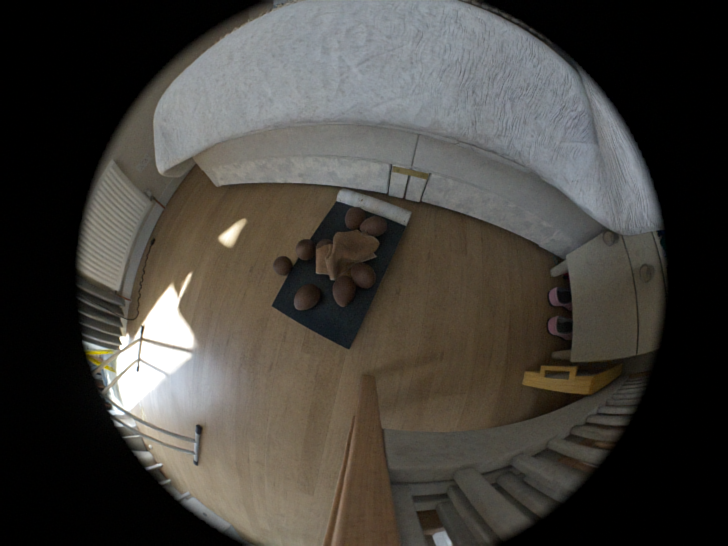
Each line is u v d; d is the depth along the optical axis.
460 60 0.104
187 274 0.510
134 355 0.319
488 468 0.080
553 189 0.301
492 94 0.140
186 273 0.512
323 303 0.457
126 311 0.382
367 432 0.148
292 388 0.412
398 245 0.555
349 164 0.487
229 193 0.648
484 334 0.468
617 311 0.151
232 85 0.141
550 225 0.427
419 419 0.390
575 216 0.320
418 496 0.080
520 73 0.073
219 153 0.428
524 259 0.555
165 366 0.365
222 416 0.348
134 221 0.386
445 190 0.497
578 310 0.334
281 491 0.255
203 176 0.732
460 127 0.214
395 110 0.216
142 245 0.532
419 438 0.144
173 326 0.433
